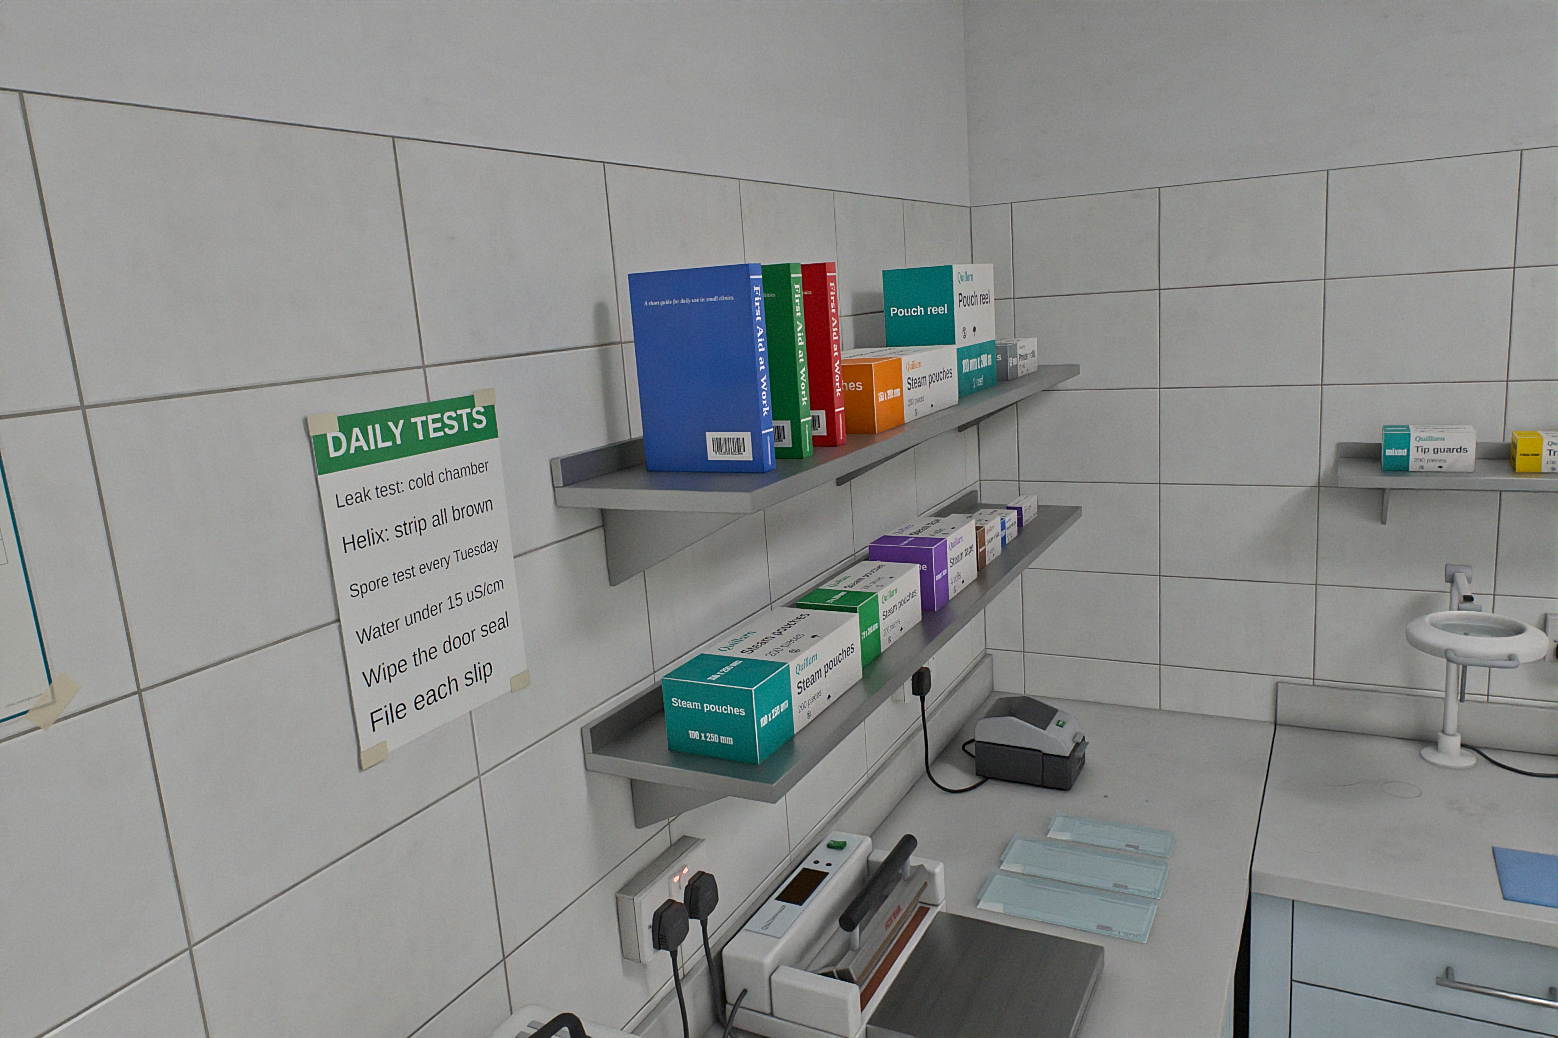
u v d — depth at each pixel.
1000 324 2.329
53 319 0.693
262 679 0.834
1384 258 1.975
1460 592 1.820
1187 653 2.289
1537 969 1.552
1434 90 1.888
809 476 1.126
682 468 1.165
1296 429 2.102
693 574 1.378
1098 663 2.383
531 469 1.101
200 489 0.785
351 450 0.896
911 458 2.046
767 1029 1.372
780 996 1.350
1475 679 2.047
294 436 0.853
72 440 0.705
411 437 0.953
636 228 1.247
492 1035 0.916
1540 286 1.876
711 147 1.385
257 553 0.827
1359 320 2.014
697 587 1.387
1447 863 1.674
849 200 1.764
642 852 1.296
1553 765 1.963
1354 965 1.670
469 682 1.025
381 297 0.925
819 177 1.663
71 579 0.707
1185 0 2.037
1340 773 1.989
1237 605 2.221
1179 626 2.285
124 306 0.732
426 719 0.978
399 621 0.947
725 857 1.472
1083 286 2.232
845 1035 1.316
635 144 1.240
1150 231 2.150
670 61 1.298
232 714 0.813
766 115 1.510
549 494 1.126
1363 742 2.109
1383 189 1.953
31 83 0.677
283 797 0.854
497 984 1.079
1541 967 1.549
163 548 0.762
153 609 0.757
